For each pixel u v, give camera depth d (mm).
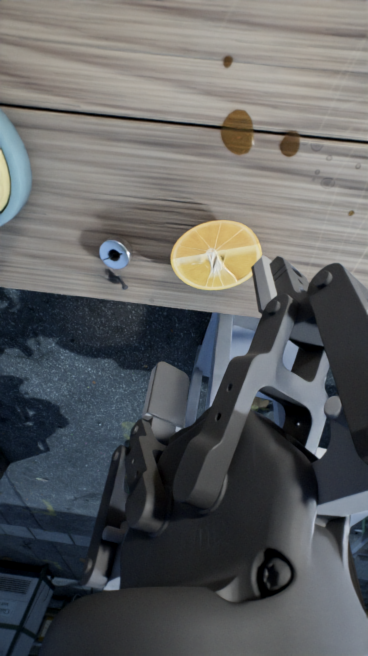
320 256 237
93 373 1614
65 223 241
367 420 55
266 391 97
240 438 84
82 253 255
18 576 4000
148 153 205
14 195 209
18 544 3654
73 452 2150
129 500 101
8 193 209
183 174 211
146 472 105
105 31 170
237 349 999
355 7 156
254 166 203
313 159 197
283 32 163
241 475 76
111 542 123
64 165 215
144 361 1520
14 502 2846
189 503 77
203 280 233
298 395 94
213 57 172
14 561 4152
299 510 61
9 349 1568
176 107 188
